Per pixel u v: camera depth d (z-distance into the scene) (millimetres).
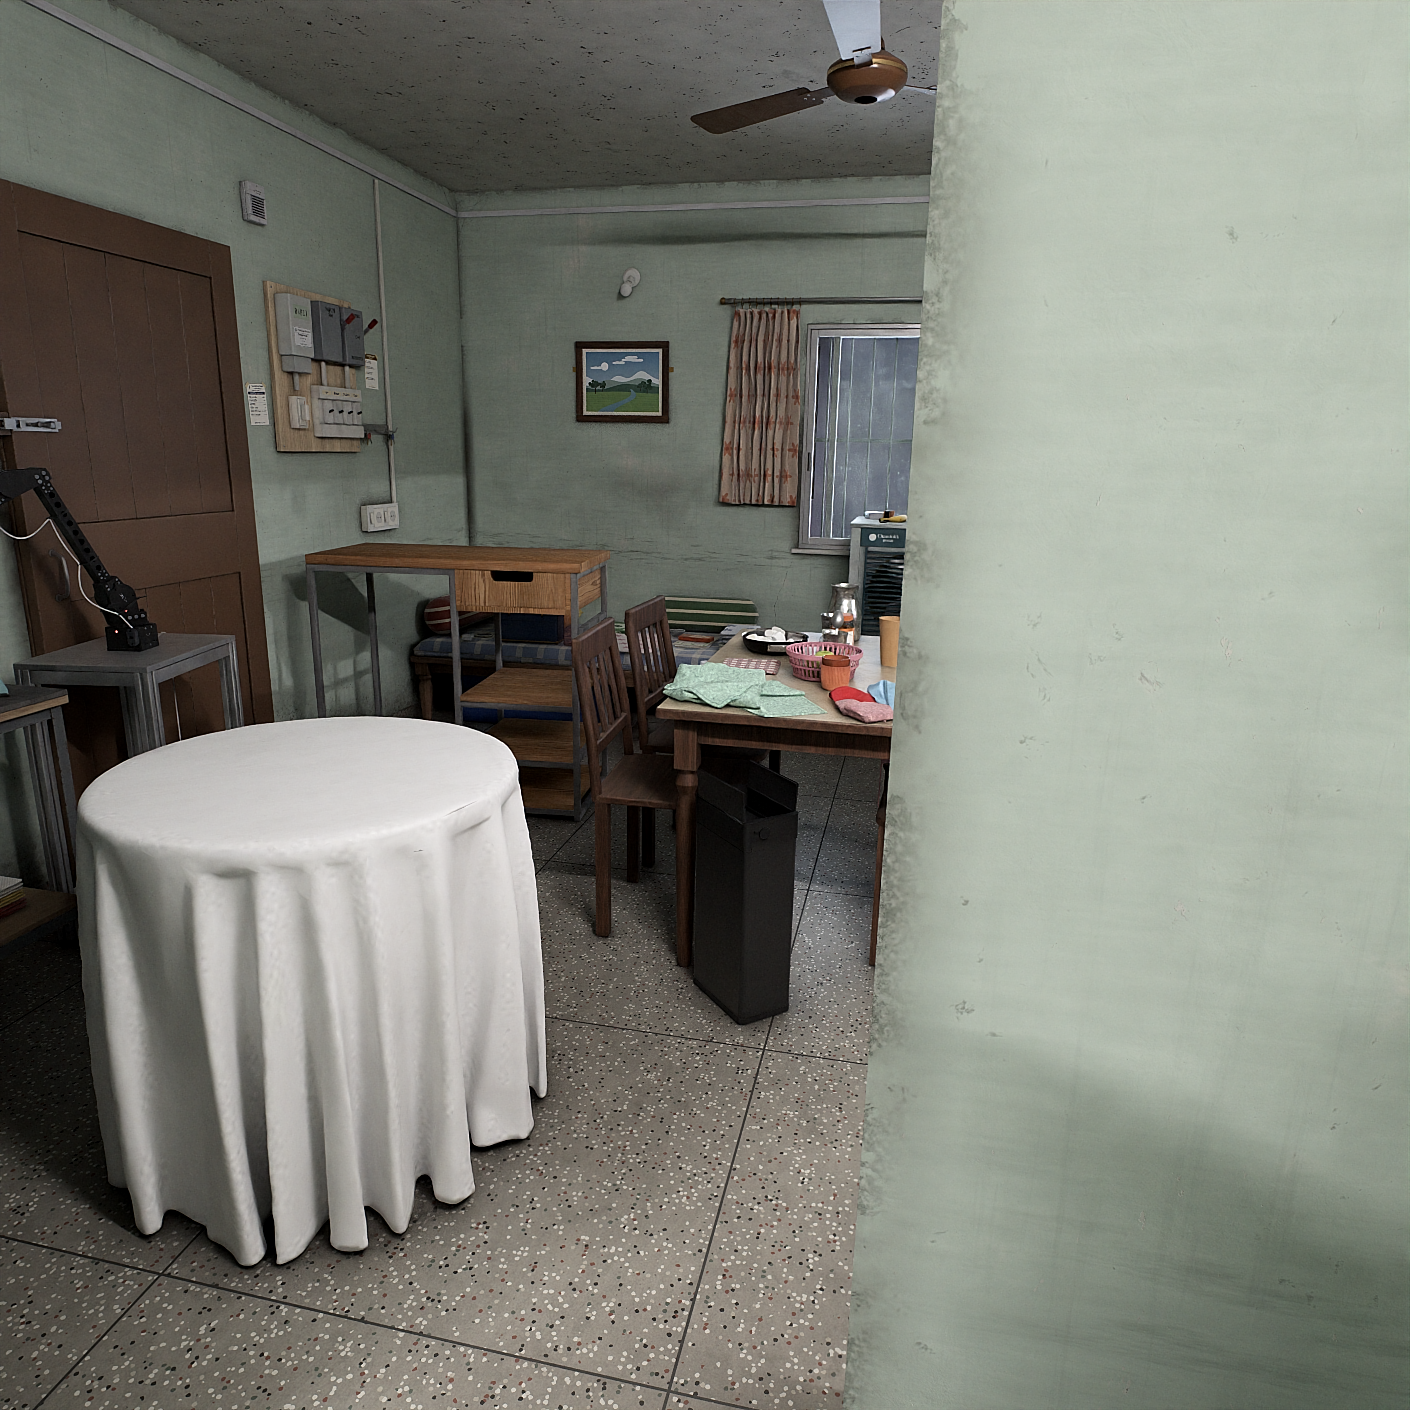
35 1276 1638
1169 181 464
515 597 3513
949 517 524
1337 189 450
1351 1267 578
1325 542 488
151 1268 1661
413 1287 1637
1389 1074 546
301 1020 1634
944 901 579
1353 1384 597
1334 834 522
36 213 2636
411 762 1934
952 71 473
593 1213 1806
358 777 1840
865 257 4634
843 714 2427
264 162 3572
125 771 1843
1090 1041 580
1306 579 495
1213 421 486
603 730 2831
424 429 4861
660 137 4039
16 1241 1709
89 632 2926
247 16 2950
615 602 5333
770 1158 1957
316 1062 1670
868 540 4406
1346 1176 566
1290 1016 551
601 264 4909
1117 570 513
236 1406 1425
